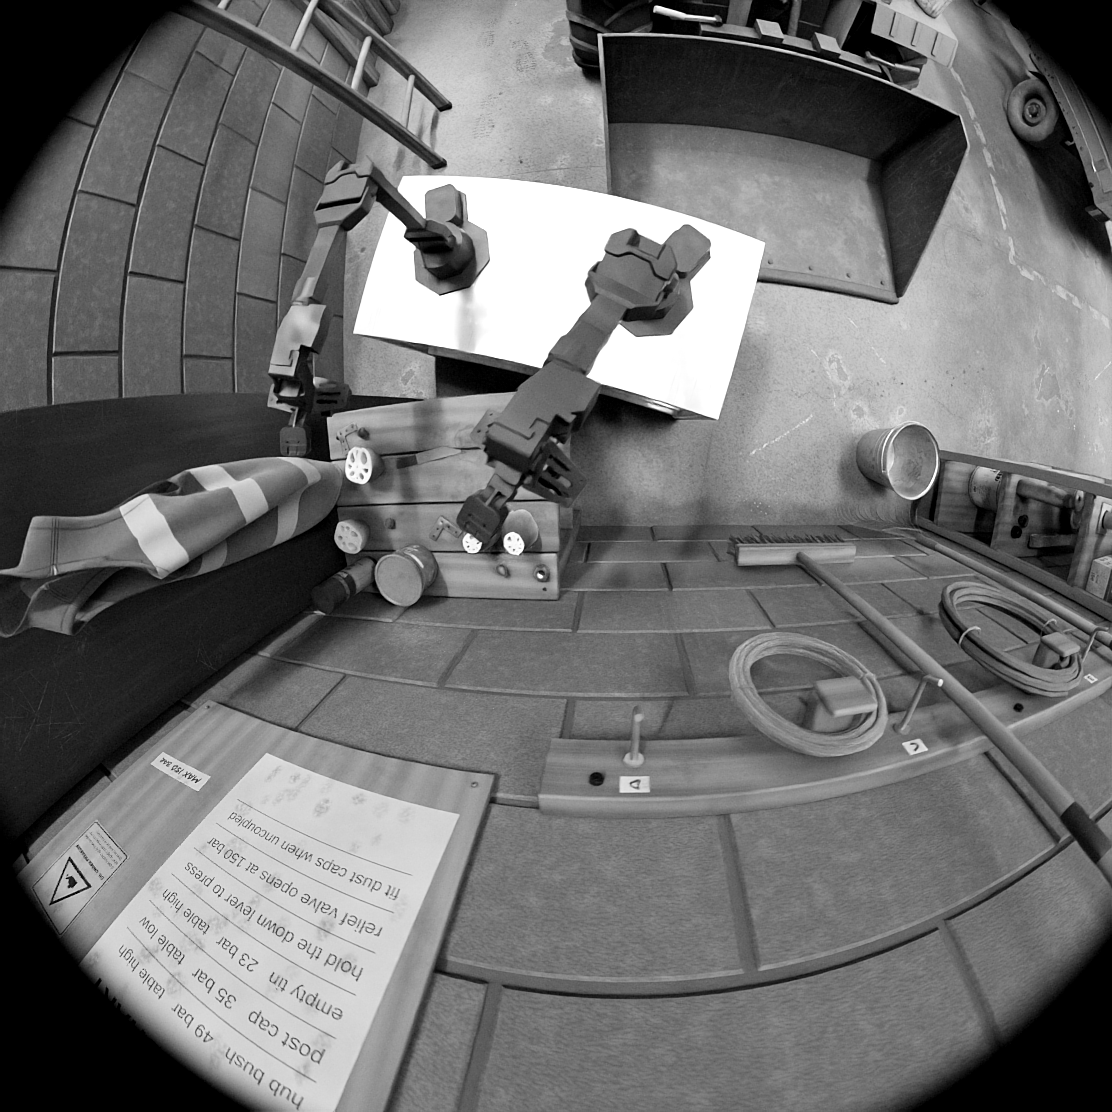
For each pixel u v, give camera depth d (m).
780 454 1.403
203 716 0.408
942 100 0.737
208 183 0.540
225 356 0.821
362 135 1.110
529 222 0.788
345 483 0.853
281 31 0.411
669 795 0.342
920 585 0.837
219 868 0.202
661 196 1.137
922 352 1.214
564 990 0.180
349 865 0.260
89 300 0.339
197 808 0.258
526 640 0.732
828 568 1.008
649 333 0.839
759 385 1.341
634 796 0.345
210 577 0.524
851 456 1.373
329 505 0.763
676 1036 0.133
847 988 0.134
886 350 1.238
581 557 1.182
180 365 0.665
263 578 0.664
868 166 0.943
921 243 0.895
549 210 0.776
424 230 0.643
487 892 0.268
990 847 0.193
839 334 1.249
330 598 0.711
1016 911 0.112
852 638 0.653
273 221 0.852
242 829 0.258
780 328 1.273
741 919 0.229
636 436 1.434
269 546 0.598
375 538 0.884
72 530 0.216
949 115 0.477
